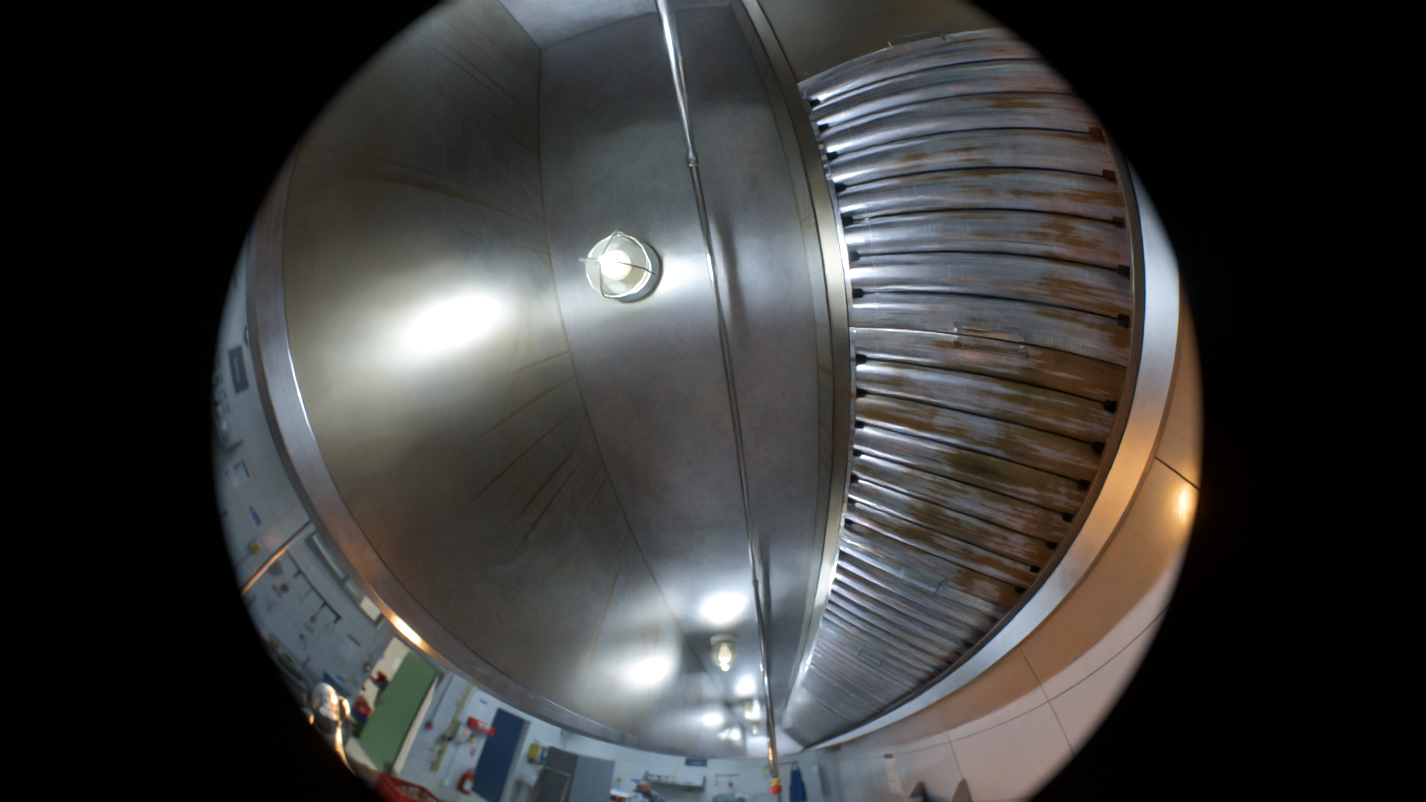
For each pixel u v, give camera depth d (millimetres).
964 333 276
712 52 264
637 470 663
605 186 418
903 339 358
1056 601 135
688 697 810
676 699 689
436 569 175
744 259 482
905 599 490
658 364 565
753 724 2227
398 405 167
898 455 430
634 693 466
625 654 502
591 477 577
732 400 548
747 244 470
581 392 587
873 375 424
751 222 452
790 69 227
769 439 625
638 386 583
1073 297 121
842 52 152
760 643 580
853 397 470
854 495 537
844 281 398
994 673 298
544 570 353
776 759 284
